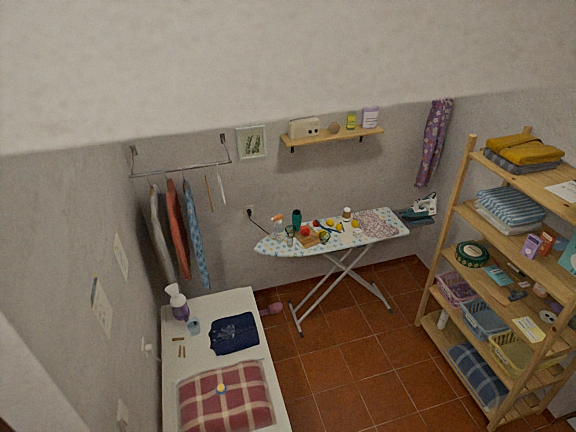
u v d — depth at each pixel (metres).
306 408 2.578
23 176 0.942
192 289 3.144
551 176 1.908
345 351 2.934
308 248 2.581
